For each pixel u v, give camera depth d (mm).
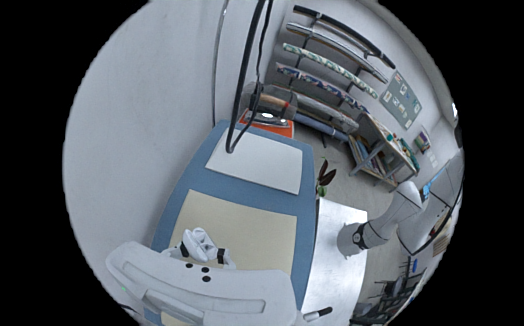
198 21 131
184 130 358
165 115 242
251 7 239
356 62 977
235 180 346
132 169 174
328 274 332
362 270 335
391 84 1015
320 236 432
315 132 2254
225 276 82
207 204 288
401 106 1180
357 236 337
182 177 310
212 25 185
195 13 96
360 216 524
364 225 343
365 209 1462
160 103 206
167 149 298
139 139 179
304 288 201
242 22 296
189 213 261
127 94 101
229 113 764
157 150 254
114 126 98
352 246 348
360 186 1718
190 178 315
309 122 1764
